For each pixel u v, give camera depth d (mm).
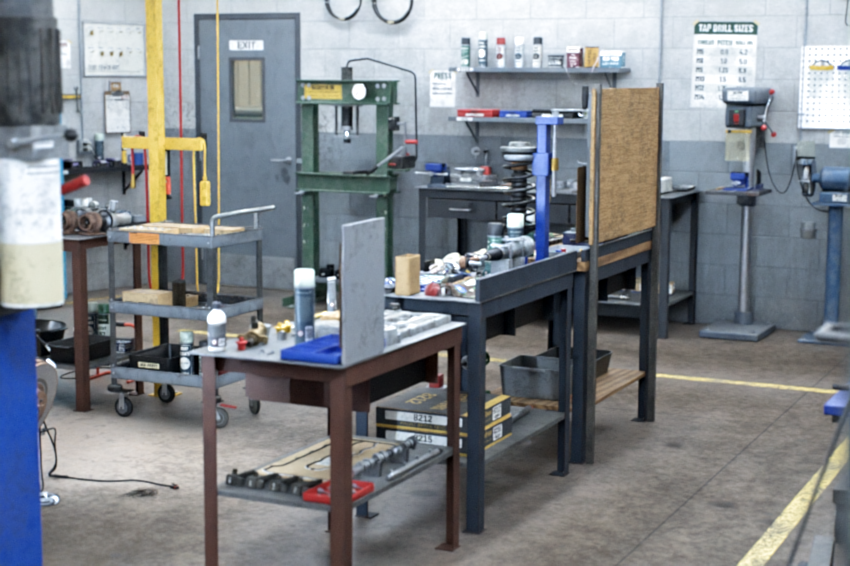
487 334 5653
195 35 11556
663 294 9457
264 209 7078
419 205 10118
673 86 9988
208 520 4736
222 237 6954
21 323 4190
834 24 9494
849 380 1182
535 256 6105
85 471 6290
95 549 5268
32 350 4239
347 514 4533
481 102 10598
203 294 7466
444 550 5269
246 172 11512
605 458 6542
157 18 7459
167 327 7581
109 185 11481
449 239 10840
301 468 4960
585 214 6399
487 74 10552
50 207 3964
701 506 5826
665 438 6907
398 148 10926
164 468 6341
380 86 10415
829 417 7352
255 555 5208
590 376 6387
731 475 6279
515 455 6584
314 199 10862
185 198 11785
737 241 9933
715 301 10048
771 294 9879
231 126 11519
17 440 4208
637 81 10090
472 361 5379
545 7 10305
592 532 5488
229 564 5112
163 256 7537
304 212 10820
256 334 4745
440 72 10705
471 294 5410
